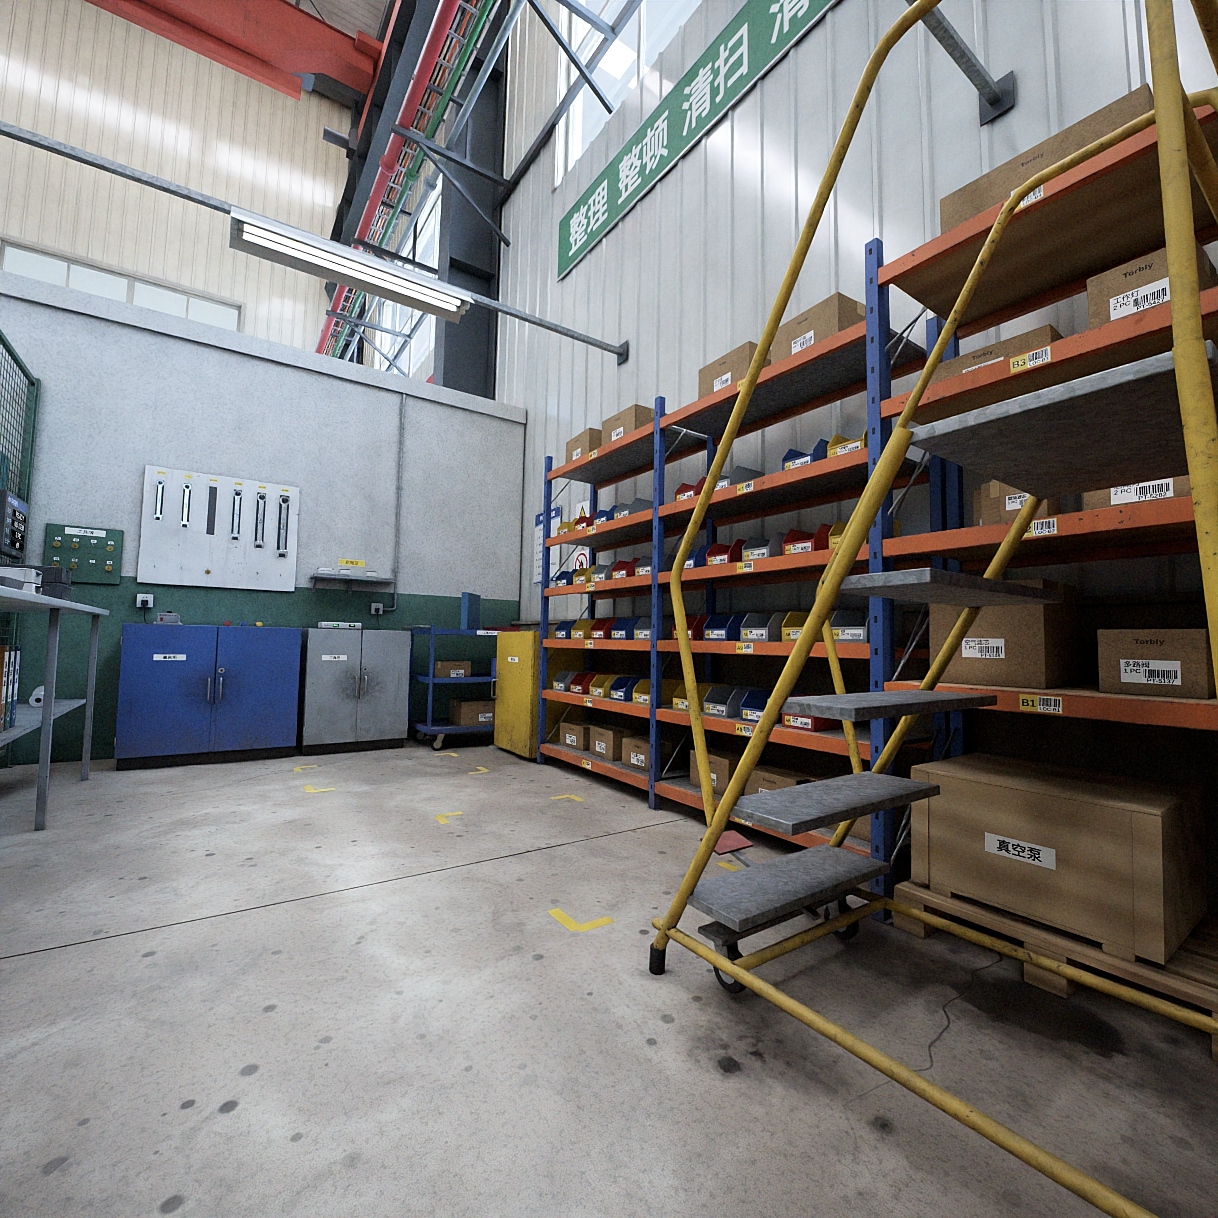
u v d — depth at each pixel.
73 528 3.595
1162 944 1.227
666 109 3.855
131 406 3.801
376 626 4.646
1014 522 1.344
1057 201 1.496
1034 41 2.064
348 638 4.055
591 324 4.579
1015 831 1.474
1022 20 2.100
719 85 3.429
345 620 4.515
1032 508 1.313
